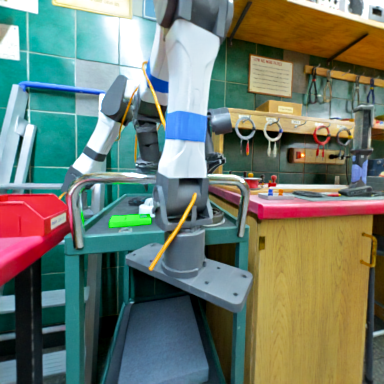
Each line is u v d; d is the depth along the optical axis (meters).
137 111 0.437
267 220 0.503
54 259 0.881
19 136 0.823
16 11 0.798
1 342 0.845
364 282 0.603
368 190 0.642
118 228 0.447
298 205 0.491
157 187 0.253
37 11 0.814
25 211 0.337
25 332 0.398
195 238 0.240
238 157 1.084
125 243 0.372
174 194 0.241
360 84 1.279
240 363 0.455
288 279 0.530
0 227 0.329
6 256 0.268
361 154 0.647
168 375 0.576
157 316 0.804
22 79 0.815
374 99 1.278
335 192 0.797
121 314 0.851
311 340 0.562
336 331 0.584
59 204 0.434
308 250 0.542
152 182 0.343
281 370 0.540
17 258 0.281
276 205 0.476
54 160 0.860
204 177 0.265
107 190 0.922
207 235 0.414
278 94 1.119
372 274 0.807
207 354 0.692
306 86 1.177
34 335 0.407
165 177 0.244
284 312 0.532
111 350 0.683
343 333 0.592
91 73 0.881
